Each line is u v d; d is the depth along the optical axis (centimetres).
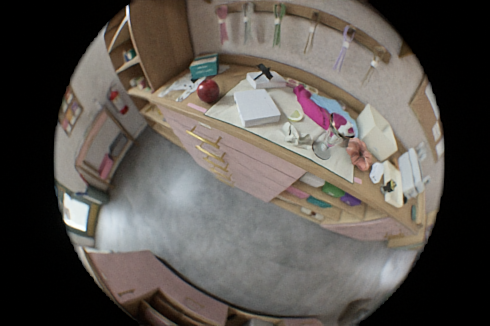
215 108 34.8
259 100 32.7
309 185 53.2
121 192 100.6
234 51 46.1
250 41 38.6
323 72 36.4
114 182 105.0
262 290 68.0
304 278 71.7
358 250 76.4
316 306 47.3
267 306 56.7
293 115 33.3
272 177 49.2
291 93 39.8
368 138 27.1
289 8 17.4
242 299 62.1
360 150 27.9
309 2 11.6
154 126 134.3
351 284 52.6
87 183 51.6
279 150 28.6
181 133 63.1
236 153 47.3
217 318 30.2
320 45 27.1
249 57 45.4
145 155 127.1
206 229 95.4
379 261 55.1
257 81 37.8
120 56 36.8
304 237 92.7
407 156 20.9
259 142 29.8
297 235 94.0
